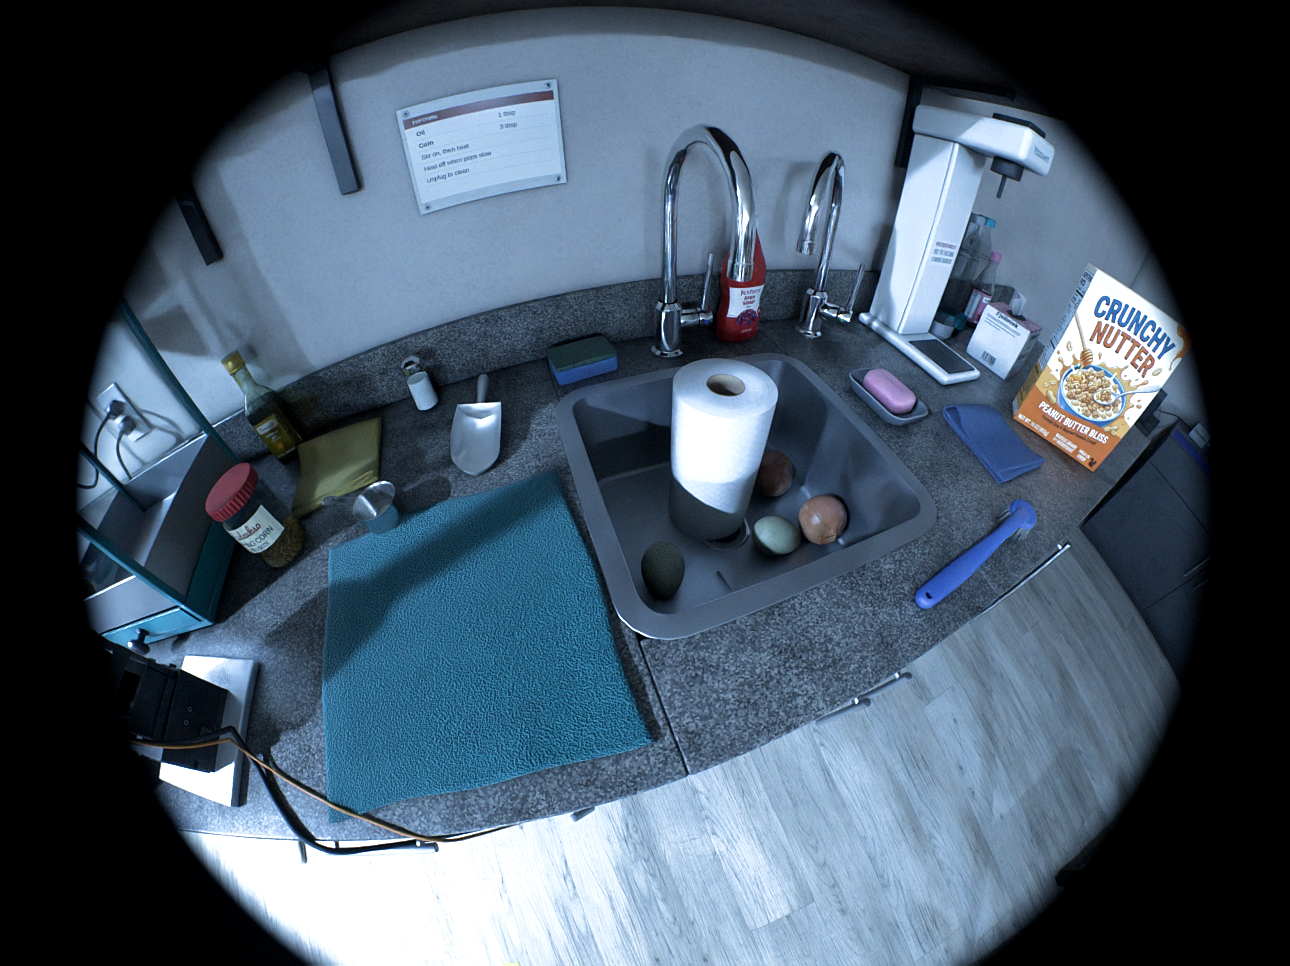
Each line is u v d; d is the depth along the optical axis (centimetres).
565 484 43.2
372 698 27.7
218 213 23.6
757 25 27.6
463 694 28.7
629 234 50.2
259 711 25.4
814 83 35.2
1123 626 101.7
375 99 24.2
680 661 30.9
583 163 40.1
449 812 22.8
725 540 58.0
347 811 20.9
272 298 35.8
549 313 54.8
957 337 70.0
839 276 63.8
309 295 38.5
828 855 77.5
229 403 42.1
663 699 29.0
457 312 50.6
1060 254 71.5
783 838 82.5
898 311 61.2
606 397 54.4
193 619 27.6
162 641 27.9
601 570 36.4
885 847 75.9
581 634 32.0
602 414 56.3
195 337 32.2
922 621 31.4
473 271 46.9
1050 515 38.2
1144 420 96.9
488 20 21.6
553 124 34.4
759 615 33.1
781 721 27.3
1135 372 29.8
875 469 46.7
